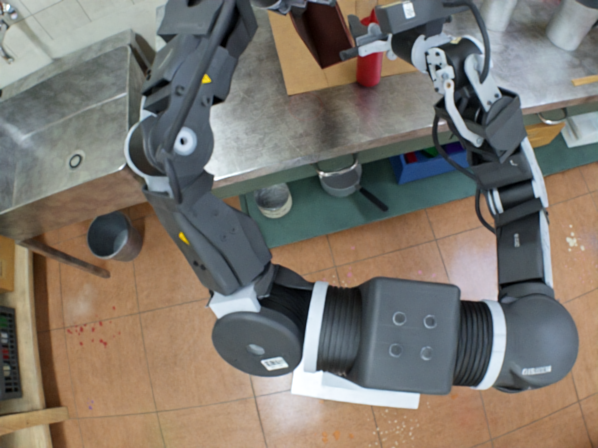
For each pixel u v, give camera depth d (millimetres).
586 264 1506
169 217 336
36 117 1160
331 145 799
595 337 1396
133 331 1610
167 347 1576
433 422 1380
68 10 917
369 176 1526
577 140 1420
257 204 1426
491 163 446
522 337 355
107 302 1664
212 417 1466
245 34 370
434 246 1613
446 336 344
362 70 786
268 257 393
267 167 806
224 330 384
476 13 339
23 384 1365
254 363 405
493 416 1356
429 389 330
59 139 1186
